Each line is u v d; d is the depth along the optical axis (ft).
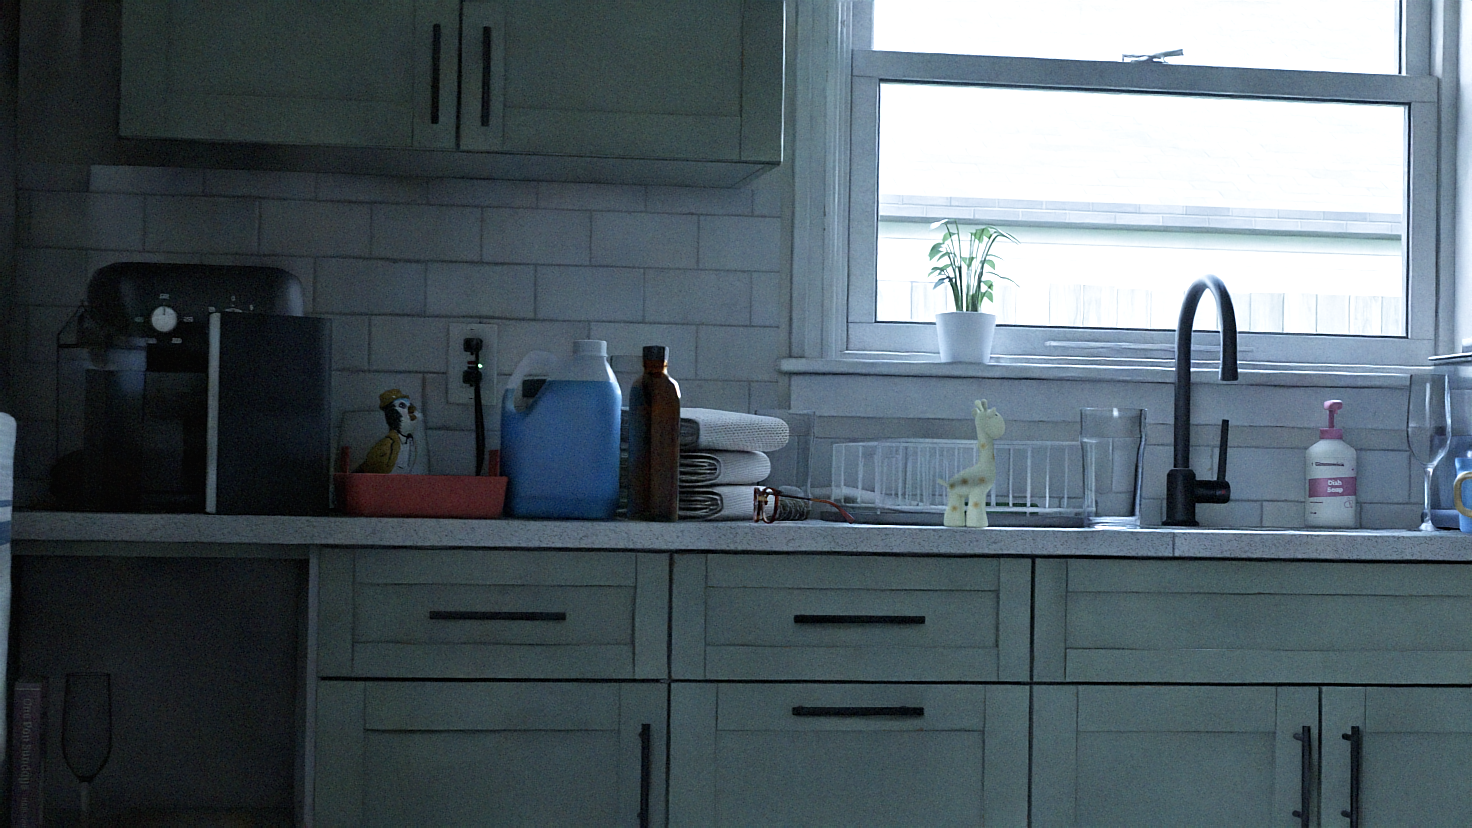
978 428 11.147
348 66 11.616
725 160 11.891
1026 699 11.065
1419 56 13.976
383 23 11.646
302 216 12.580
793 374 12.960
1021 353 13.454
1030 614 11.080
